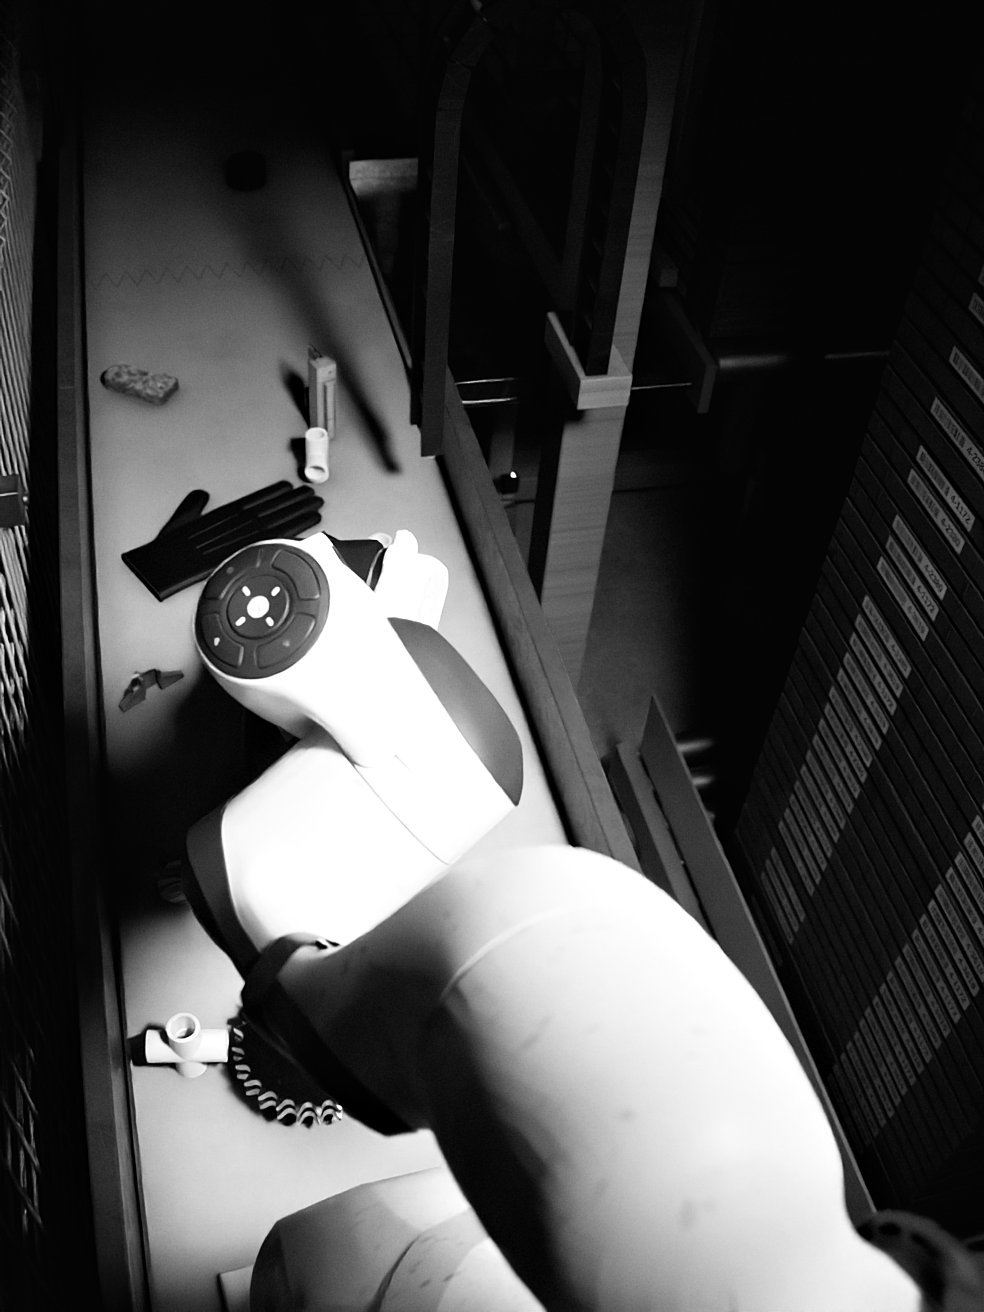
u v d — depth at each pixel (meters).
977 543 1.237
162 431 1.648
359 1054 0.452
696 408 1.819
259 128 2.279
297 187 2.129
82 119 2.277
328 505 1.571
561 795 1.278
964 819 1.319
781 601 2.886
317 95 2.349
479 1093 0.360
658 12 1.286
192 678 1.363
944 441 1.265
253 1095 1.051
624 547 2.971
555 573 1.832
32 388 1.755
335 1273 0.578
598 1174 0.318
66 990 2.101
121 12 2.652
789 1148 0.325
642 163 1.408
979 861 1.299
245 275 1.924
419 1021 0.408
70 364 1.585
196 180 2.126
